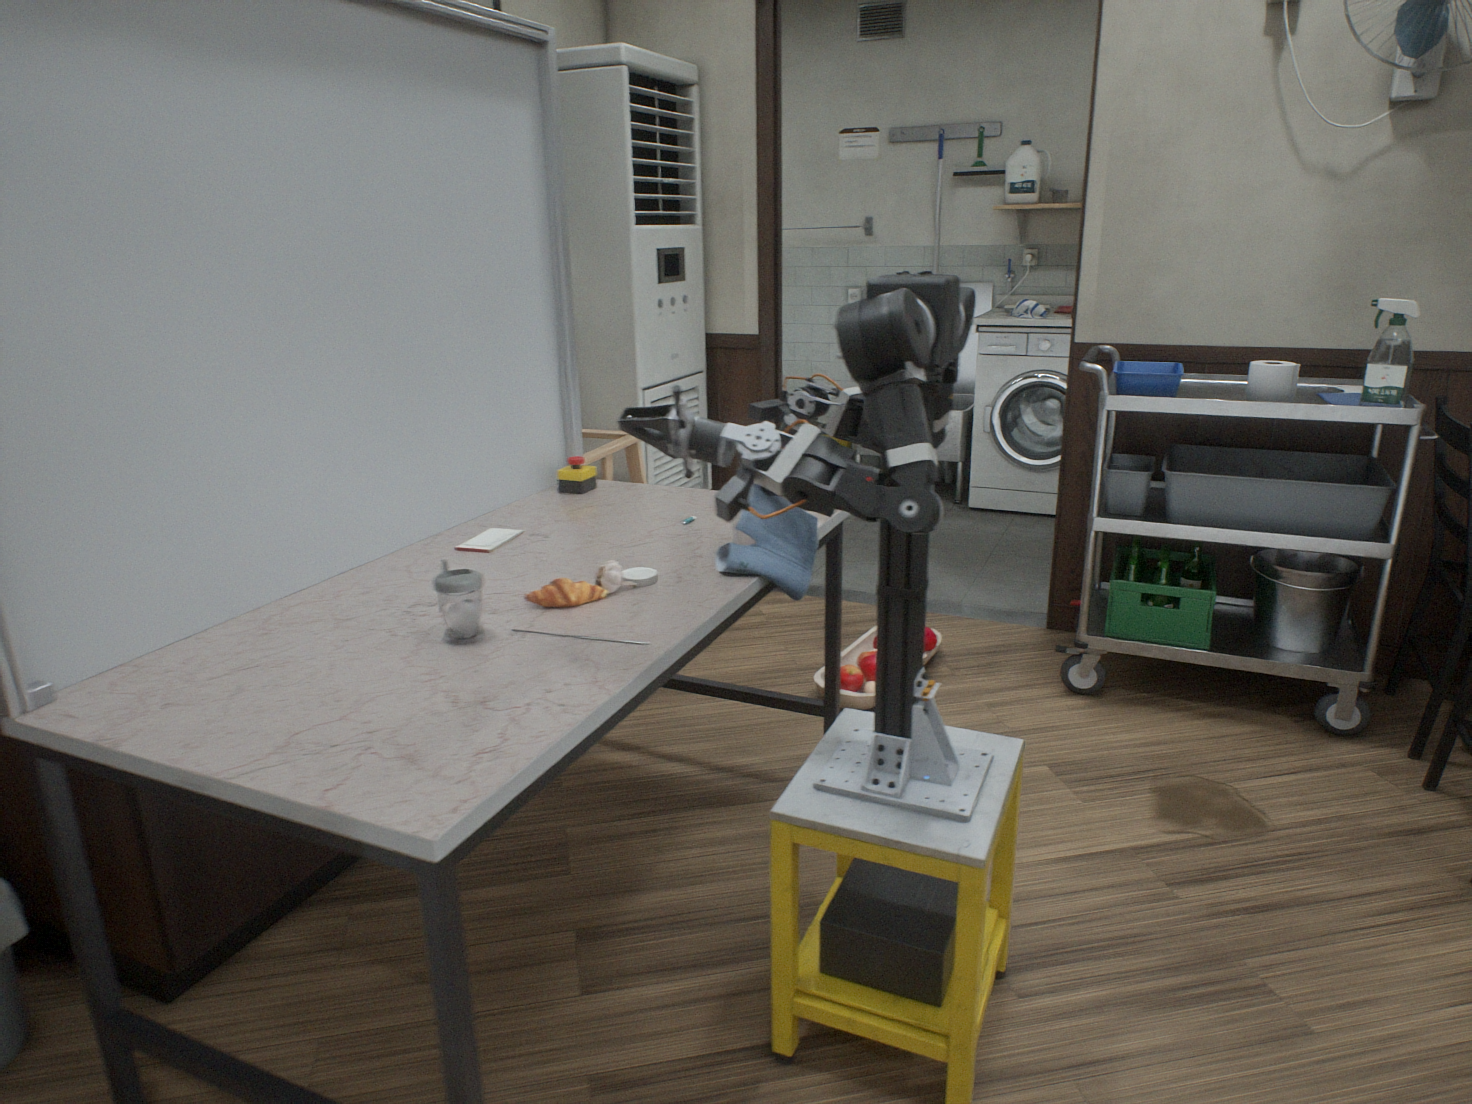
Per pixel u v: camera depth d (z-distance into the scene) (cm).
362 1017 174.6
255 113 157.5
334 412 178.9
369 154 179.9
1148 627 277.9
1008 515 464.9
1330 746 256.6
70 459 137.0
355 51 174.4
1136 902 199.6
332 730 126.1
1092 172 290.6
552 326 237.5
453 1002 110.7
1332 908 196.7
